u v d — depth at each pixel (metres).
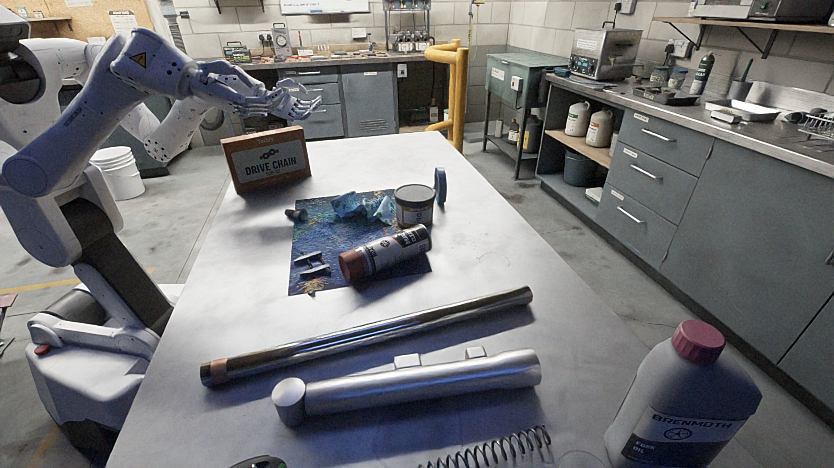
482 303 0.643
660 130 1.780
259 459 0.252
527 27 3.825
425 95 4.386
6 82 0.815
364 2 3.721
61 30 3.225
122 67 0.616
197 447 0.469
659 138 1.792
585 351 0.591
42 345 1.193
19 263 2.246
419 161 1.301
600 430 0.481
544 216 2.654
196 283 0.748
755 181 1.394
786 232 1.315
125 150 3.011
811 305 1.268
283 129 1.113
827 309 1.223
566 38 3.245
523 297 0.662
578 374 0.555
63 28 3.222
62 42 0.919
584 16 2.984
